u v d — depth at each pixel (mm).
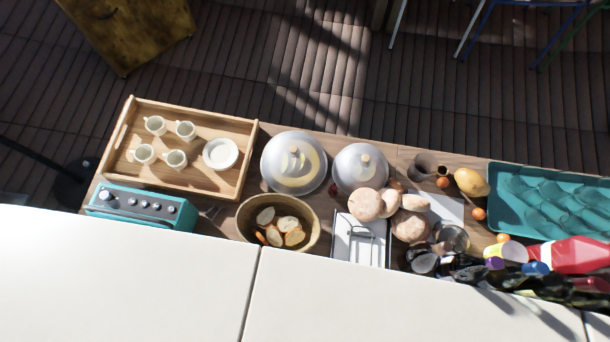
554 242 1017
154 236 930
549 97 2397
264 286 891
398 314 875
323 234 1160
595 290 839
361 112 2338
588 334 880
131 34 2143
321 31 2567
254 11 2619
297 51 2502
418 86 2415
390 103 2374
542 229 1179
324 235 1159
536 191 1225
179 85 2381
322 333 857
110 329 853
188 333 851
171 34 2345
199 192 1161
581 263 913
